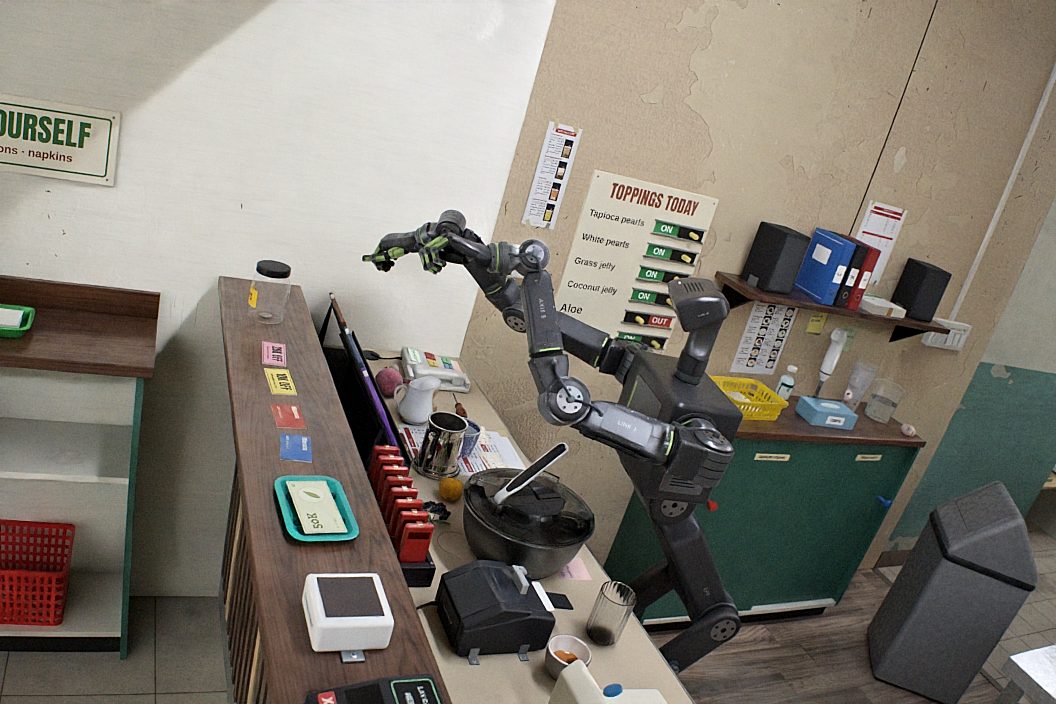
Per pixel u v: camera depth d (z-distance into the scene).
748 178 2.476
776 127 2.427
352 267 2.153
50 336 1.767
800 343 2.883
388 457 1.532
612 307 2.496
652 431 1.561
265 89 1.870
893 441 2.841
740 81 2.310
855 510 3.008
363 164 2.038
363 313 2.225
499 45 2.021
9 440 1.899
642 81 2.204
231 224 1.986
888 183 2.698
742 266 2.624
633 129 2.262
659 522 1.786
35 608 1.999
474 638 1.243
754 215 2.548
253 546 1.116
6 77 1.651
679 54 2.206
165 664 2.165
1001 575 2.671
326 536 1.163
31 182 1.768
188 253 1.978
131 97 1.769
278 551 1.121
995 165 2.859
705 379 1.815
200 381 2.141
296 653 0.955
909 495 3.610
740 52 2.267
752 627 3.084
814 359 2.948
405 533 1.349
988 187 2.896
